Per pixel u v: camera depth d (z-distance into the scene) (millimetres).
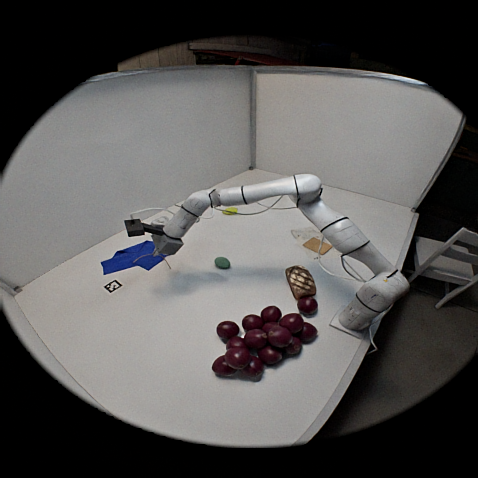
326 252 1095
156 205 1338
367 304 606
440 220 2570
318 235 1195
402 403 1077
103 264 1008
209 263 1036
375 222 1298
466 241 1068
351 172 1499
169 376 646
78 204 962
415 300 1679
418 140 1131
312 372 660
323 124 1362
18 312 742
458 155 2212
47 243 925
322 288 924
